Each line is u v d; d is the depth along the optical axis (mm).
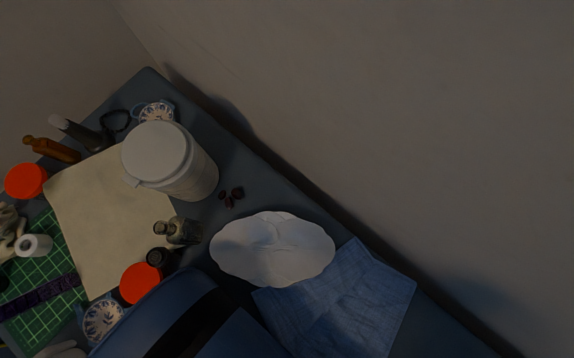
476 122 178
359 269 523
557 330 347
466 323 700
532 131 155
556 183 172
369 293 524
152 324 366
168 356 321
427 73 174
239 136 828
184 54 529
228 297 462
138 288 483
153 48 681
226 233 526
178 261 538
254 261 527
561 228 200
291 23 228
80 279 531
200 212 563
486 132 178
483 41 135
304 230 534
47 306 520
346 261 535
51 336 507
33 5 514
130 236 549
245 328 412
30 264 538
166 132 422
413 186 308
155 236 549
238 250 532
